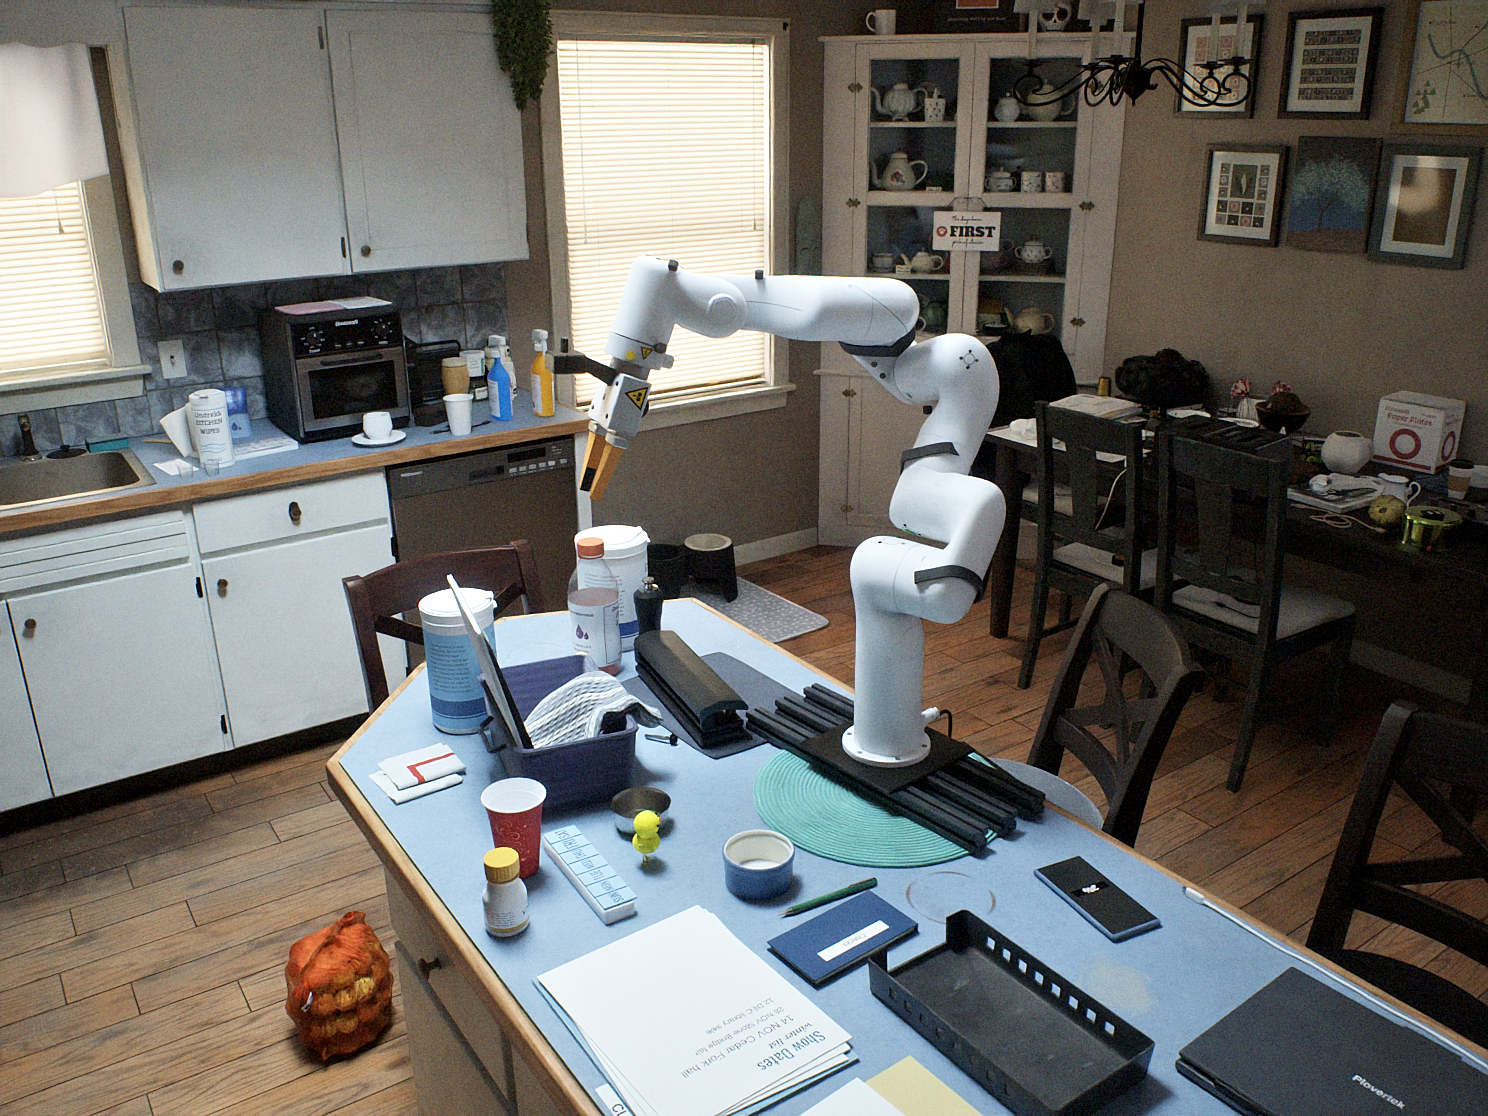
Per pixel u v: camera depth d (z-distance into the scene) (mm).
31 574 3027
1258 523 3407
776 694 1971
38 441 3492
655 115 4356
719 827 1615
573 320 4408
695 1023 1250
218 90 3223
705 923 1406
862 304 1584
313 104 3372
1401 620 4001
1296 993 1258
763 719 1827
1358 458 3599
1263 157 4055
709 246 4646
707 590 4854
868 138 4746
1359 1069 1153
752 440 5003
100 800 3371
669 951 1360
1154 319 4577
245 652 3398
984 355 1620
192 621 3289
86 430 3559
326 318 3442
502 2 3526
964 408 1630
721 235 4660
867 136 4733
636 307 1489
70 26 3001
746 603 4726
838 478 5243
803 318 1584
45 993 2637
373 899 2968
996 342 4504
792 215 4800
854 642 4382
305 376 3444
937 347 1630
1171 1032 1239
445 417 3766
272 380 3646
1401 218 3720
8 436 3443
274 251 3426
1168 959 1348
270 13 3241
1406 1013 1257
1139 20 3090
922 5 4869
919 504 1610
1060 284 4906
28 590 3046
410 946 1664
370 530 3510
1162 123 4368
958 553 1550
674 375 4716
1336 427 4056
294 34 3291
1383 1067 1154
